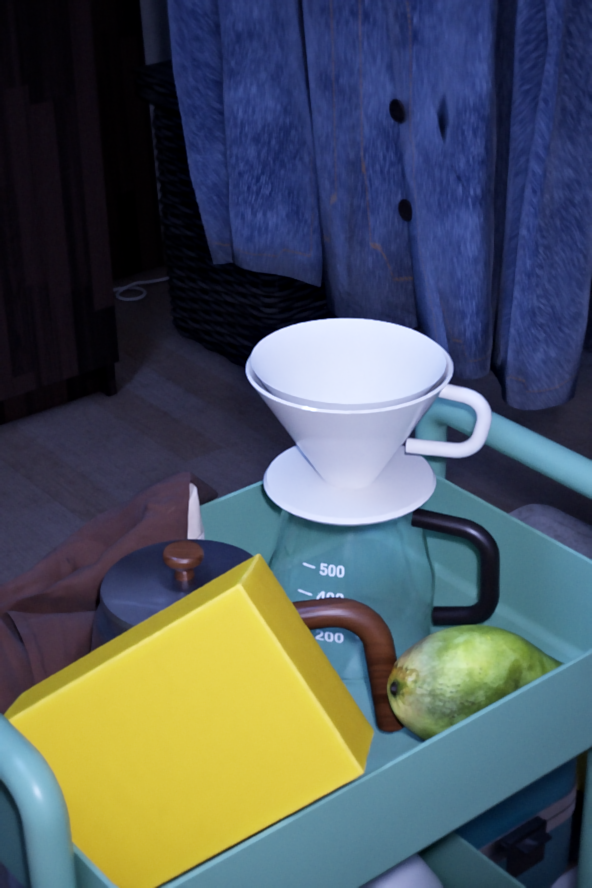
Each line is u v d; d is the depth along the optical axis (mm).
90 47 2505
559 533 1837
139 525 924
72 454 2630
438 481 1045
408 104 1211
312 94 1293
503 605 1030
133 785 765
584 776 1718
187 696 752
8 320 2598
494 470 2556
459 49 1146
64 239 2608
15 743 726
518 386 1199
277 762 752
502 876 1131
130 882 775
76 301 2670
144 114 3204
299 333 953
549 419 2708
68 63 2491
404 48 1194
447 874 1189
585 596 964
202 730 754
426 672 826
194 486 953
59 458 2618
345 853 795
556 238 1146
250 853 746
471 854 1154
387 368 952
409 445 927
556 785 1516
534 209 1121
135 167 3231
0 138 2464
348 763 747
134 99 3178
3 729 735
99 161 2595
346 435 880
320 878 789
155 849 770
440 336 1254
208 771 758
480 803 856
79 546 965
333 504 918
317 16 1248
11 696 840
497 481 2524
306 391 950
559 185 1125
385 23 1200
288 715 747
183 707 753
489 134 1150
